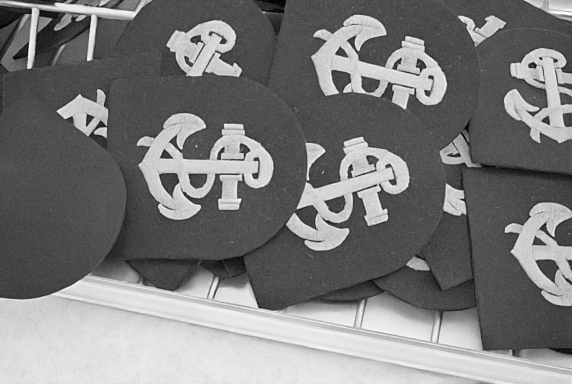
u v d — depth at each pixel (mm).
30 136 336
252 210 315
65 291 320
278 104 319
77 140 333
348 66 326
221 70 332
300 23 327
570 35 371
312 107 321
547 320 296
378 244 309
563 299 299
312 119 320
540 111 338
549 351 303
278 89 325
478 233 311
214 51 334
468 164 327
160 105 329
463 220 316
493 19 375
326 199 314
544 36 366
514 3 382
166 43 339
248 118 321
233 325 307
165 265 323
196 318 310
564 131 331
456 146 331
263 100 321
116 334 322
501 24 374
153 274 321
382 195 311
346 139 317
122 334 322
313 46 327
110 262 338
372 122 316
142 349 317
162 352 316
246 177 317
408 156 312
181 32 337
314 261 311
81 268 305
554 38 366
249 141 319
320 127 319
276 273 313
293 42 327
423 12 328
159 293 299
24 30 426
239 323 305
